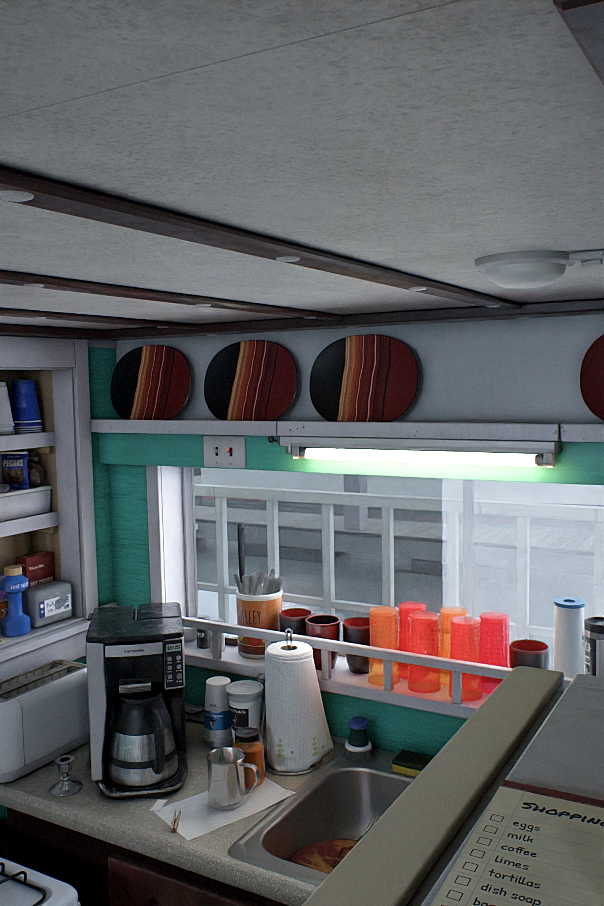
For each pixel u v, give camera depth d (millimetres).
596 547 2786
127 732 1860
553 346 1824
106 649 1850
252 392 2204
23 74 411
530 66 414
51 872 1903
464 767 700
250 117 485
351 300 1613
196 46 381
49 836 1896
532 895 509
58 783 1897
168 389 2347
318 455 2000
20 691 2016
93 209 674
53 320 1966
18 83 423
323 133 519
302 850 1796
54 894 1507
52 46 378
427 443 1849
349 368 2065
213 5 340
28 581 2224
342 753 2032
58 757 1905
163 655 2008
